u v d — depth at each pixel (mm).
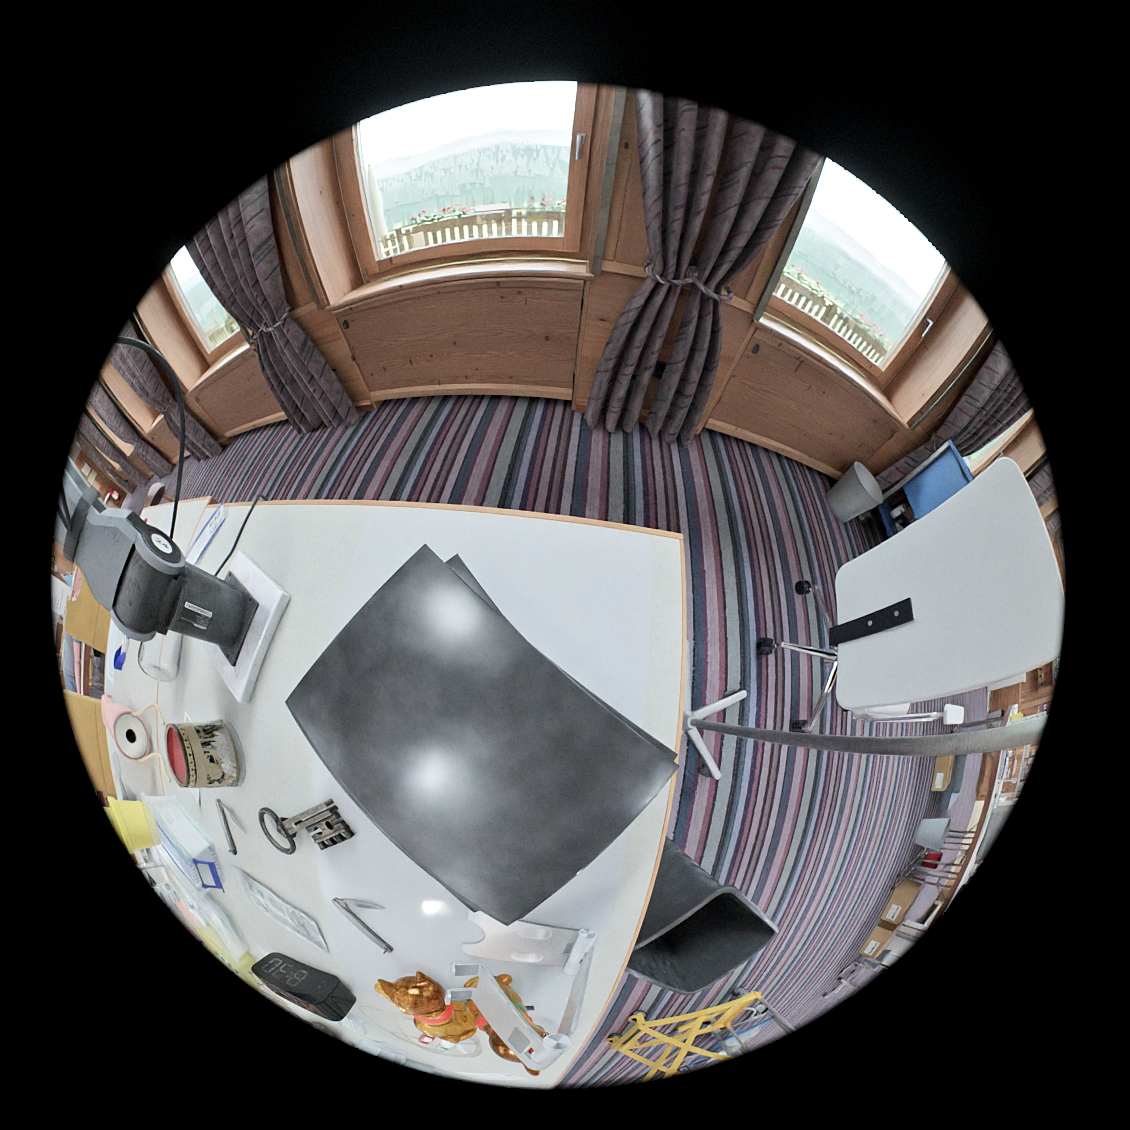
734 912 378
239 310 354
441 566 188
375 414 1311
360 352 950
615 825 139
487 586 233
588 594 235
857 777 759
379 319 801
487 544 246
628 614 231
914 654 343
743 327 721
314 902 108
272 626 201
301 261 354
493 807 140
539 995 90
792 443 1192
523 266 675
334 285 590
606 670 216
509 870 125
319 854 136
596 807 143
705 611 1015
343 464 1181
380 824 128
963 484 413
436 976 91
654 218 353
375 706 155
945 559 275
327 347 867
